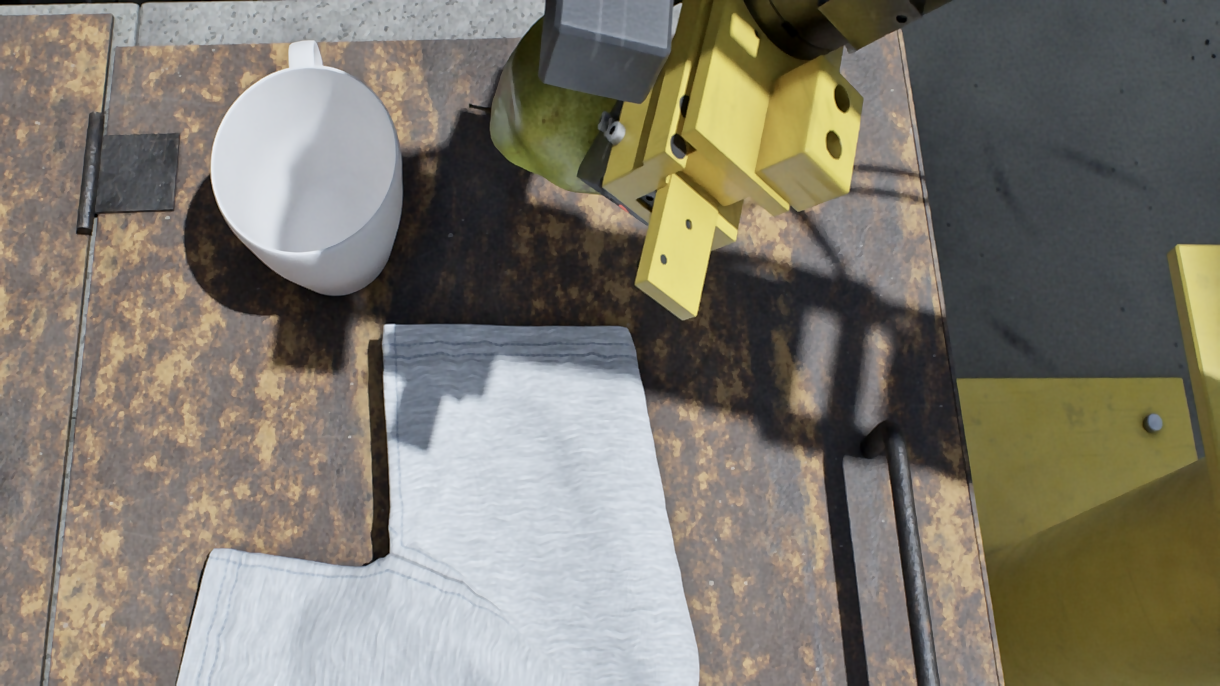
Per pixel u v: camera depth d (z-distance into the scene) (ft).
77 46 1.849
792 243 1.817
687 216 0.985
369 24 1.915
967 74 4.298
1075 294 4.025
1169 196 4.183
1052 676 3.013
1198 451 3.862
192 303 1.715
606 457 1.617
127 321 1.699
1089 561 2.659
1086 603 2.668
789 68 1.016
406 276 1.753
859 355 1.761
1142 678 2.624
